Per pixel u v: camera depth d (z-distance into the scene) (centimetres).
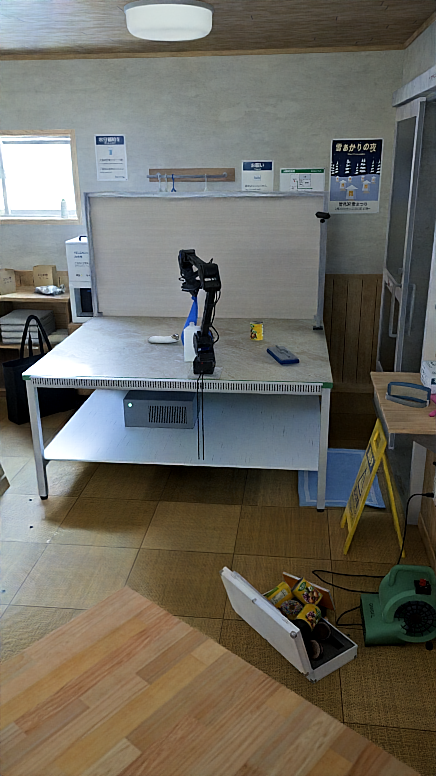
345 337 492.5
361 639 250.8
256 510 340.7
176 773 94.4
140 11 292.9
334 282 479.5
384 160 447.7
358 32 376.5
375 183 452.8
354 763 95.7
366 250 469.1
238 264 424.6
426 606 240.8
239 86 442.6
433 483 295.9
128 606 128.6
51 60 451.1
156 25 293.2
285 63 434.7
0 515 339.2
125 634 121.2
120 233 426.1
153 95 450.8
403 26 361.3
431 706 221.1
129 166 468.6
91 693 108.3
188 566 295.5
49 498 355.2
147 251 428.2
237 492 359.0
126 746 98.7
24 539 317.9
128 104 454.7
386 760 96.2
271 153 454.5
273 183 461.0
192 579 286.5
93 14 319.8
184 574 290.0
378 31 374.7
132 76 448.4
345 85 435.0
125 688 109.1
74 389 489.4
